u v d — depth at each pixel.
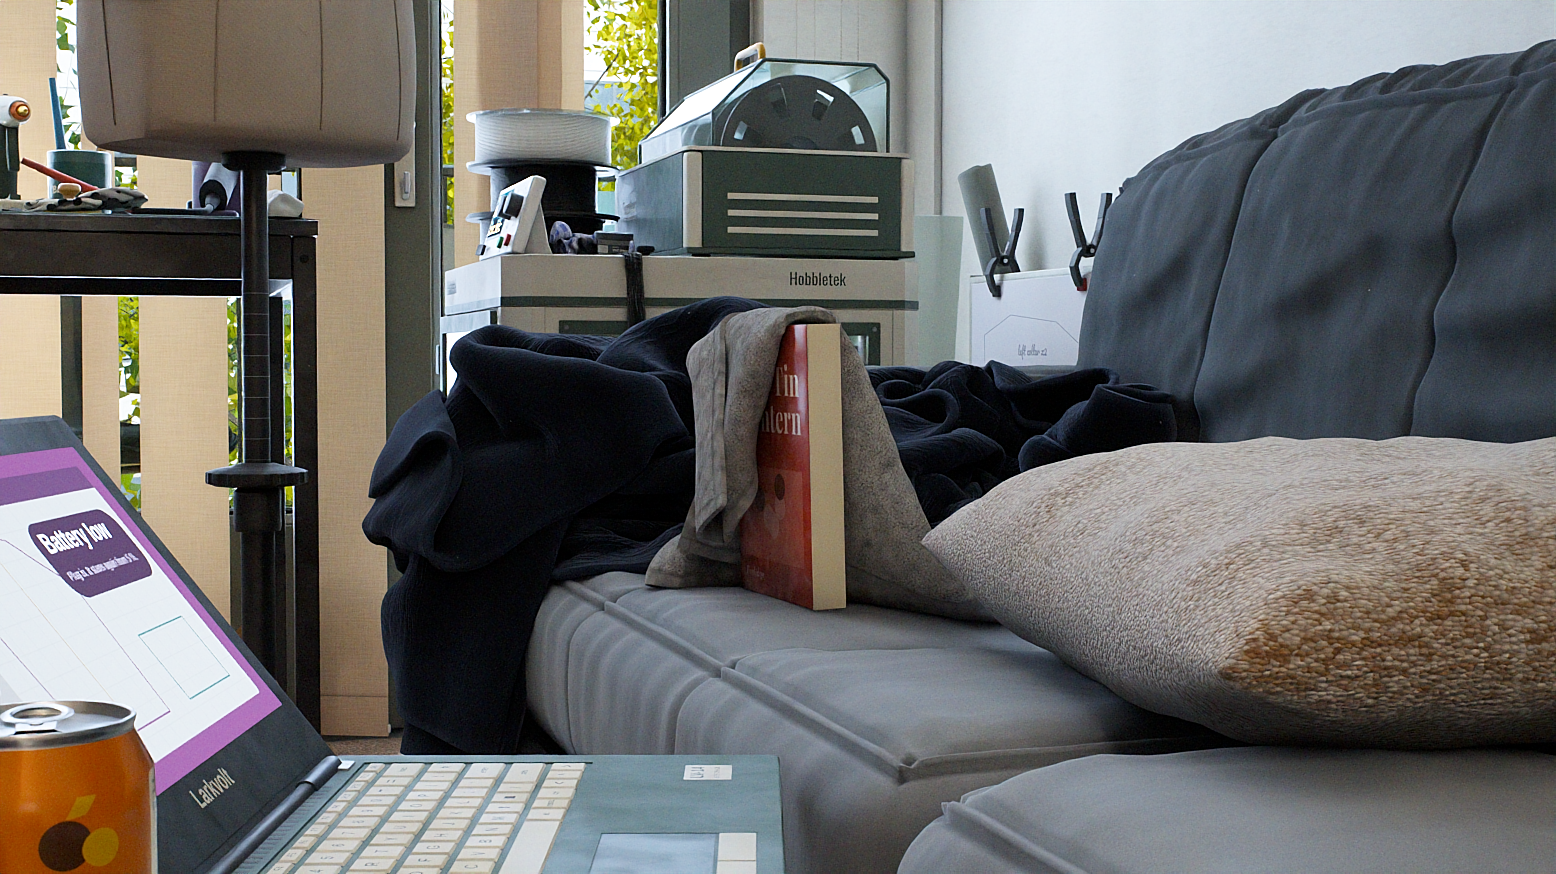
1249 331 1.485
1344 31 2.030
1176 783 0.717
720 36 3.126
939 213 3.086
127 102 1.669
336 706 2.829
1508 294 1.202
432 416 1.686
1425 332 1.293
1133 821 0.676
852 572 1.275
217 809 0.749
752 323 1.294
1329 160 1.442
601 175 2.521
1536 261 1.189
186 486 2.743
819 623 1.209
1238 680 0.712
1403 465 0.853
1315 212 1.438
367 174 2.793
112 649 0.767
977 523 1.047
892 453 1.245
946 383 1.735
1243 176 1.563
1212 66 2.286
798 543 1.256
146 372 2.731
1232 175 1.575
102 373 2.695
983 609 1.248
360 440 2.811
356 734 2.827
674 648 1.210
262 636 1.798
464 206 2.865
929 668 1.013
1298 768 0.745
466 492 1.591
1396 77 1.439
